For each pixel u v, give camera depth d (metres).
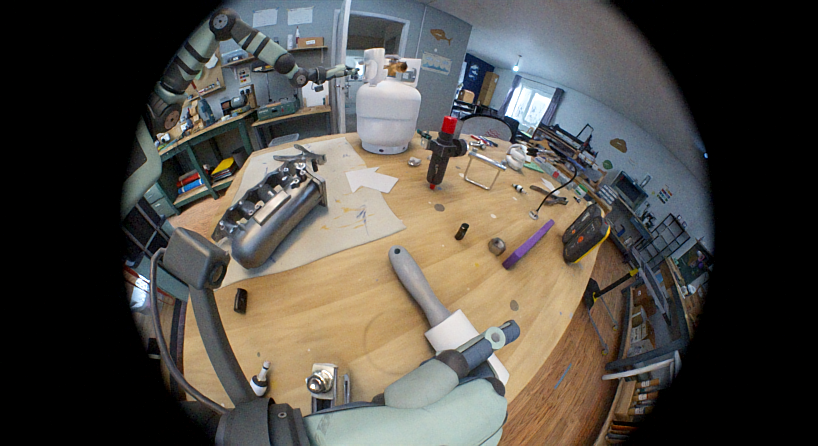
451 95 2.401
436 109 2.527
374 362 0.149
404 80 1.924
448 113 2.680
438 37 1.504
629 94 0.734
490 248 0.289
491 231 0.331
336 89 1.543
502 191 0.464
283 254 0.211
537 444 0.349
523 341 0.184
